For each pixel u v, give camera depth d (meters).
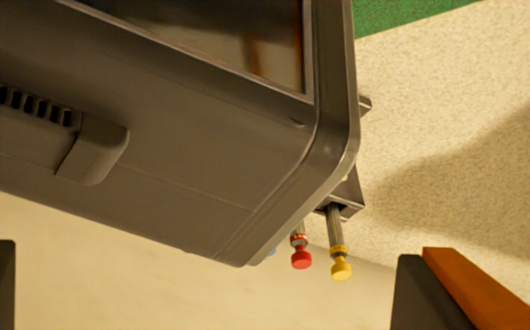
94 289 0.599
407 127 0.633
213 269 0.670
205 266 0.667
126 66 0.255
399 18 0.505
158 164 0.279
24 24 0.245
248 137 0.271
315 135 0.276
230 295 0.667
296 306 0.701
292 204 0.292
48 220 0.606
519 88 0.616
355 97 0.294
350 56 0.305
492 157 0.673
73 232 0.613
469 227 0.743
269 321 0.676
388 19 0.504
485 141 0.657
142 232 0.303
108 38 0.253
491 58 0.590
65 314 0.576
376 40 0.564
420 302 0.072
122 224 0.300
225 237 0.305
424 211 0.716
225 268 0.678
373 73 0.586
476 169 0.682
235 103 0.267
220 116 0.266
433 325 0.069
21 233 0.589
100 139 0.260
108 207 0.294
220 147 0.273
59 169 0.265
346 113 0.284
